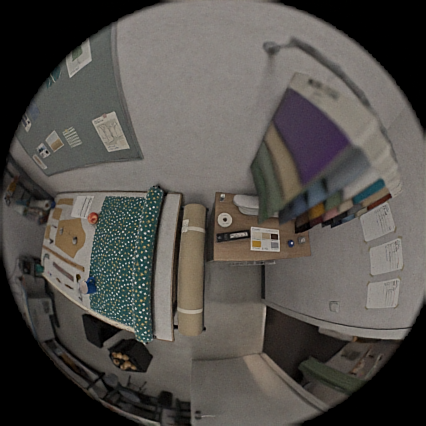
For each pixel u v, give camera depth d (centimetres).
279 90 24.4
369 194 20.0
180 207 83.7
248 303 141.5
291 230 82.3
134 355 60.5
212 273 151.1
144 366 57.5
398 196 15.5
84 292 39.1
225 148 51.8
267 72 19.3
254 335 122.7
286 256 74.5
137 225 72.0
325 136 14.7
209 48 12.9
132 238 68.4
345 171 17.7
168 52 12.2
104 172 57.9
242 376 62.7
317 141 16.9
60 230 51.3
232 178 72.1
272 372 59.9
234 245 72.5
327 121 13.1
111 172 59.4
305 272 82.8
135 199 78.1
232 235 71.0
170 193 84.0
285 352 108.9
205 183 77.1
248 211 79.8
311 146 18.8
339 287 47.4
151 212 63.8
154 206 65.7
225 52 14.3
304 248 78.7
